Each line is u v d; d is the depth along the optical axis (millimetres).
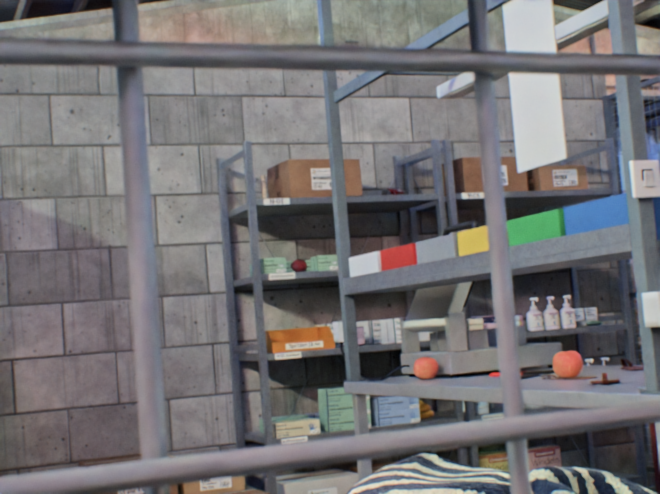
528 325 5718
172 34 23984
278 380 5675
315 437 5150
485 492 550
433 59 144
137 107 132
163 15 23951
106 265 5407
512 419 144
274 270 5197
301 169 5328
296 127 5857
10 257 5241
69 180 5382
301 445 133
